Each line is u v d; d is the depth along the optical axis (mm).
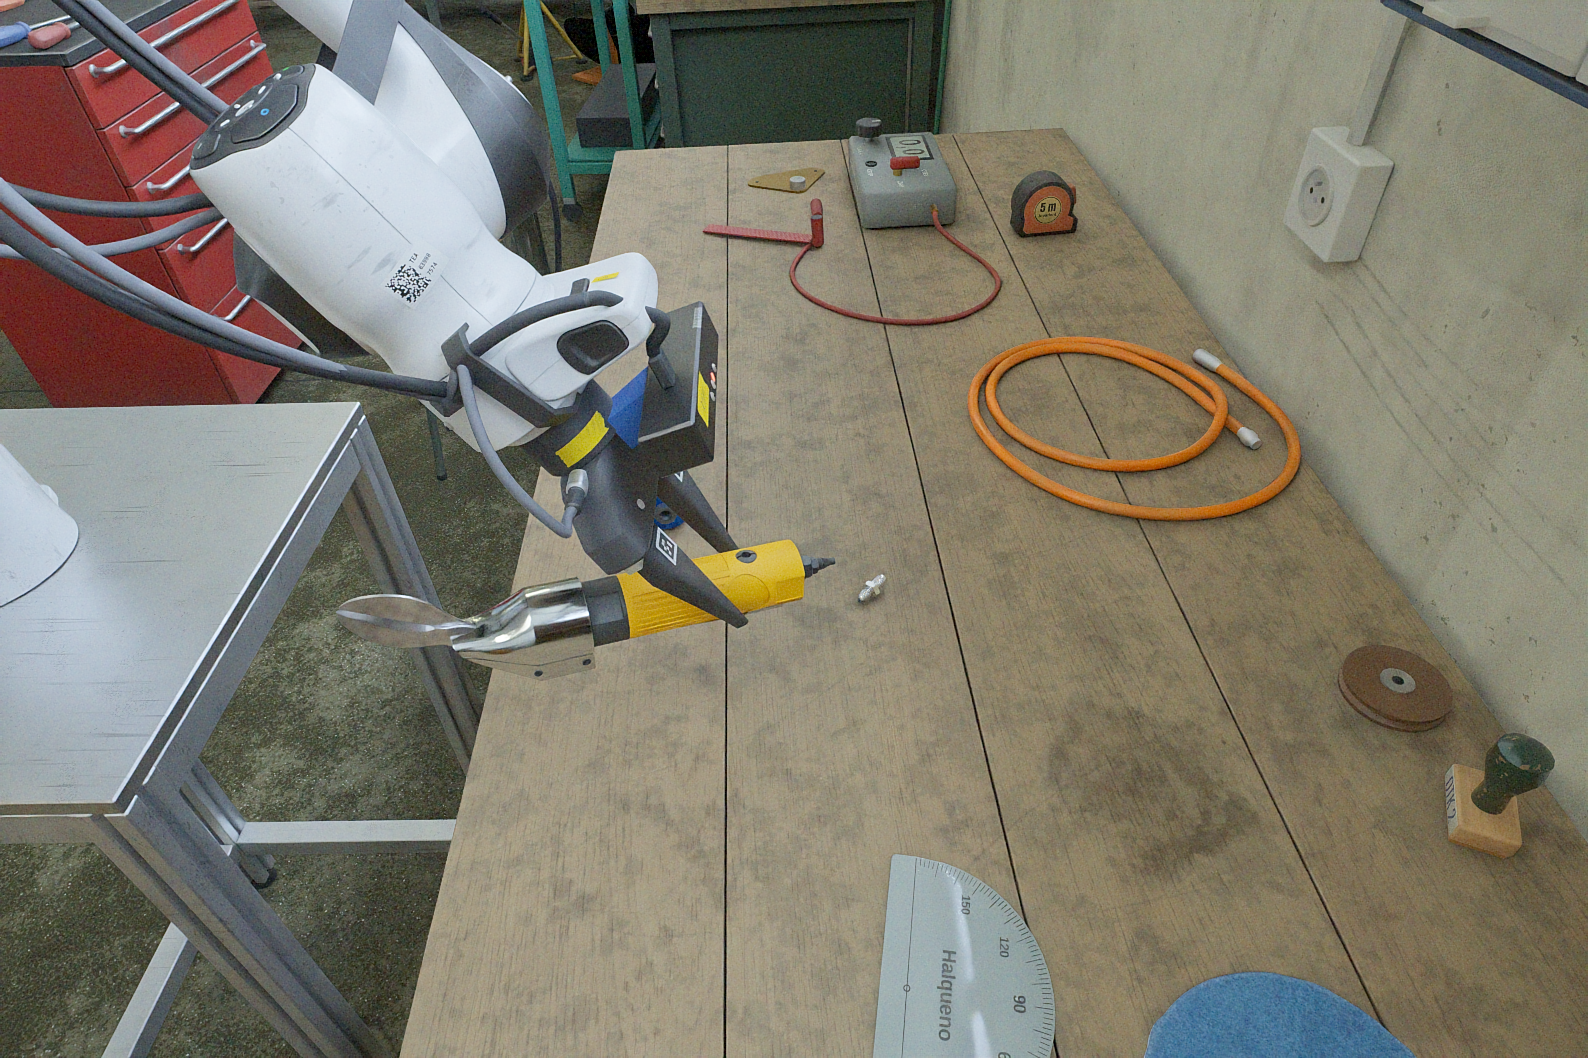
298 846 1479
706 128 2577
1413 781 624
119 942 1507
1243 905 565
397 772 1726
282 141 394
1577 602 614
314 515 892
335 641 1967
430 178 433
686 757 654
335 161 402
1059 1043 512
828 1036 518
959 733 661
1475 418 693
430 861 1593
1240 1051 501
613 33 4412
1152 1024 518
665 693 696
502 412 469
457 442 2471
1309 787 622
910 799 624
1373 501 817
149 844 669
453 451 2442
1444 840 592
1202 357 986
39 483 892
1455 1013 518
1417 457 758
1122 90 1319
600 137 3359
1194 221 1122
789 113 2564
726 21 2372
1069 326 1061
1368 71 791
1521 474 653
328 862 1598
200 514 852
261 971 801
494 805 631
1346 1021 511
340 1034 919
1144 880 578
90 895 1568
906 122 3228
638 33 4412
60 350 2231
